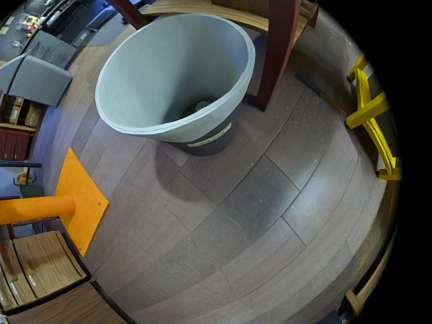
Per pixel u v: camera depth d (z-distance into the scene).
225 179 0.452
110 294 0.724
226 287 0.439
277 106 0.363
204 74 0.314
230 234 0.444
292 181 0.356
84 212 0.744
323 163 0.297
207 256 0.475
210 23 0.132
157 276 0.564
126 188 0.617
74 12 0.597
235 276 0.428
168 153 0.533
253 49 0.103
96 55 0.795
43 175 1.113
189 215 0.504
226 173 0.450
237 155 0.434
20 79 0.495
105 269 0.714
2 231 0.669
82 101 0.801
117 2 0.161
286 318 0.290
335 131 0.256
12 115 0.947
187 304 0.504
